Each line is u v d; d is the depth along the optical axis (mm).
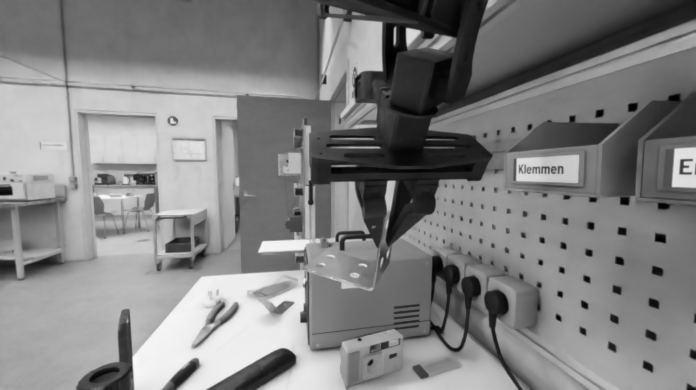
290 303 798
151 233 5804
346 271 339
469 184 657
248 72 4275
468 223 663
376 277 306
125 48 3903
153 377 510
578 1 313
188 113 4141
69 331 2244
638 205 337
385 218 292
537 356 517
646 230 330
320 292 573
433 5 133
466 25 158
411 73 189
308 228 1172
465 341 627
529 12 335
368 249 670
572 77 417
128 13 3878
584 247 400
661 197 182
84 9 3766
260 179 3020
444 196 765
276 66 4356
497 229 569
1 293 2926
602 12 333
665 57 312
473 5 154
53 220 3882
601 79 376
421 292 624
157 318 2452
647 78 327
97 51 3835
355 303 591
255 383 479
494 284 513
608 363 371
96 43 3825
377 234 275
